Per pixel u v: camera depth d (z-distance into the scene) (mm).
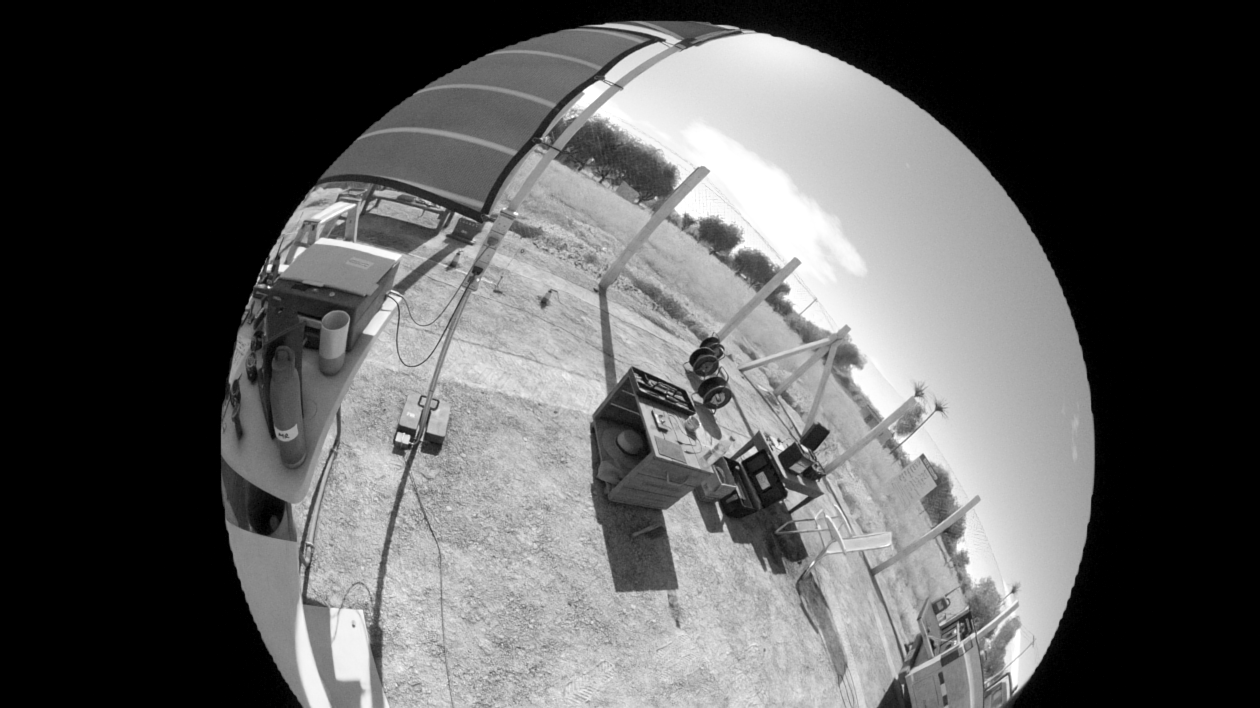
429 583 999
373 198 1647
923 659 2054
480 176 628
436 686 760
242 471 194
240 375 188
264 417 282
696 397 3768
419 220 2361
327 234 753
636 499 1942
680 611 1726
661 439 1774
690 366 4327
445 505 1242
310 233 488
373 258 543
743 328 9824
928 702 1587
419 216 2406
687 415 2174
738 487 2851
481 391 1763
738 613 2001
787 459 2807
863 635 2984
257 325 232
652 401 1983
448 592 1033
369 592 794
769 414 5493
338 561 755
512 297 2601
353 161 265
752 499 2740
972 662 1420
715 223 47189
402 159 431
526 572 1322
